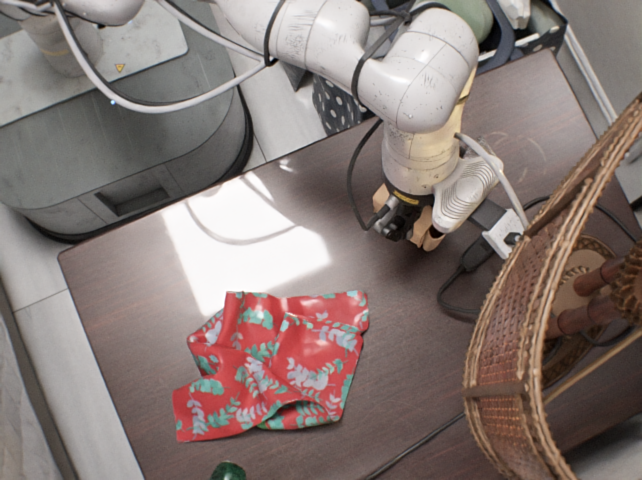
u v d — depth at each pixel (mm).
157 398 1077
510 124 1138
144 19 1450
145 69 1439
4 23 1465
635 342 1083
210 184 1650
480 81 1149
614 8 1391
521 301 499
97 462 1616
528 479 555
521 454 496
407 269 1104
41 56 1441
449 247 1109
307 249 1110
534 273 496
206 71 1442
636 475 906
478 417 591
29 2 900
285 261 1108
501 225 861
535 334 418
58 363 1652
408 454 1062
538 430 410
